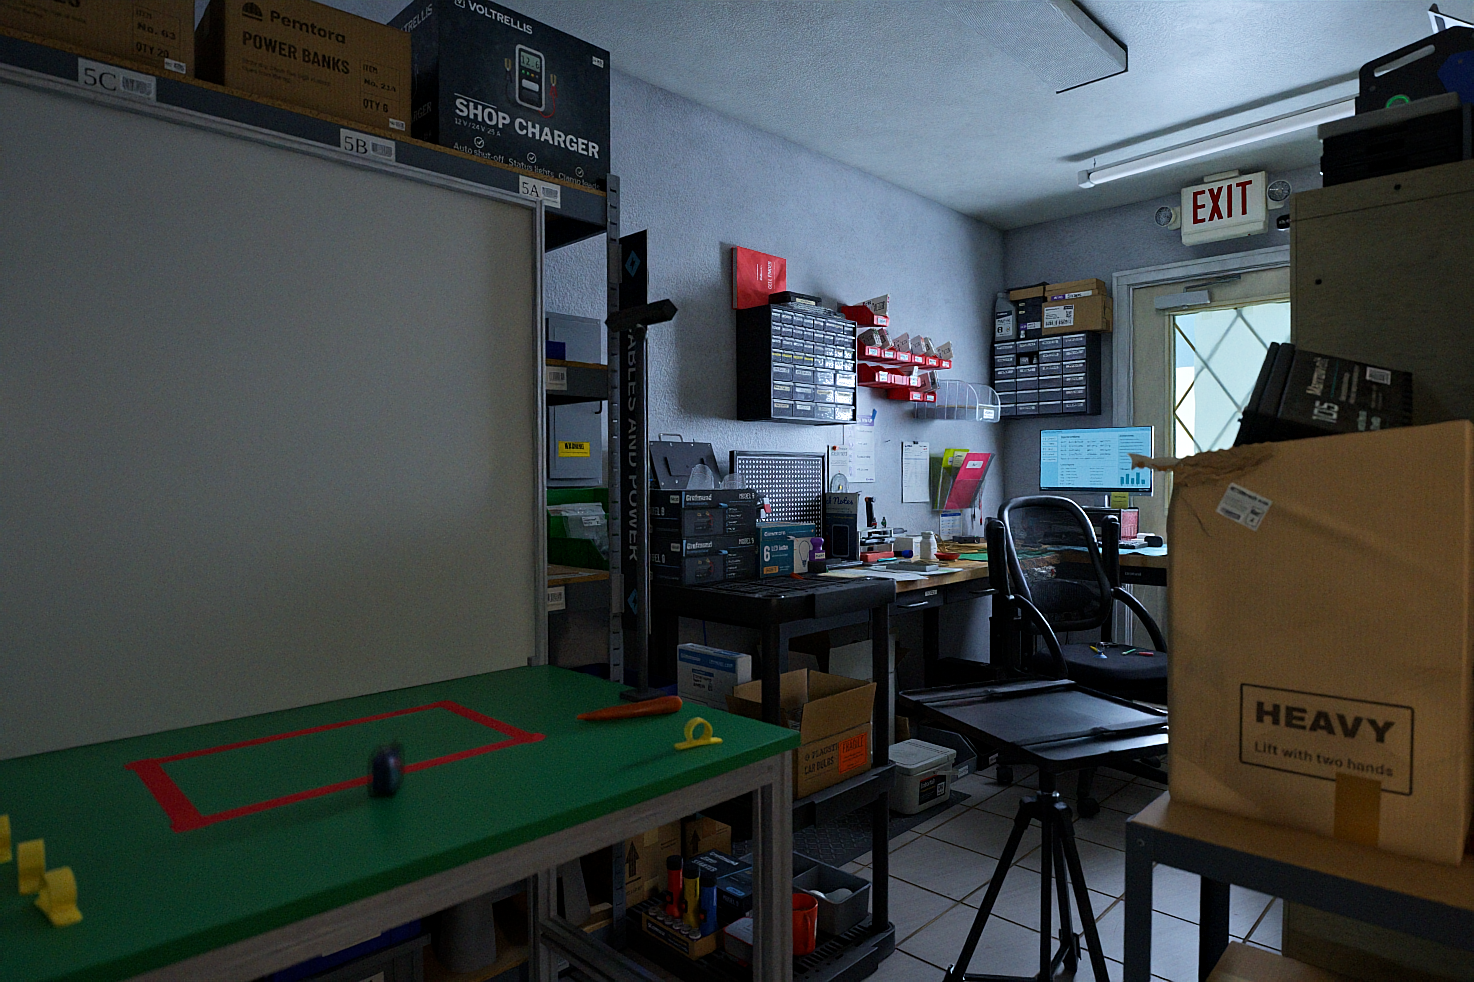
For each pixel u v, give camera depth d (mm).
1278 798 1119
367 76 1609
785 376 3107
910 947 2026
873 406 3750
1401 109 1314
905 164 3598
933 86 2867
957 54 2645
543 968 1739
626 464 1983
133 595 1276
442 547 1634
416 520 1597
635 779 1101
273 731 1308
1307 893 999
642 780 1097
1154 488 4092
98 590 1245
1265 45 2571
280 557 1426
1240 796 1151
